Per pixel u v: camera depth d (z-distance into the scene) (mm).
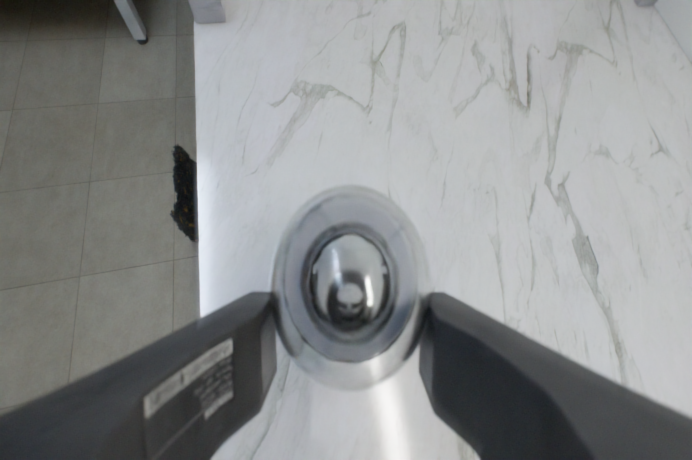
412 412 240
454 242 293
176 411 61
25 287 916
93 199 1027
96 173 1057
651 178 356
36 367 856
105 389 53
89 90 1156
